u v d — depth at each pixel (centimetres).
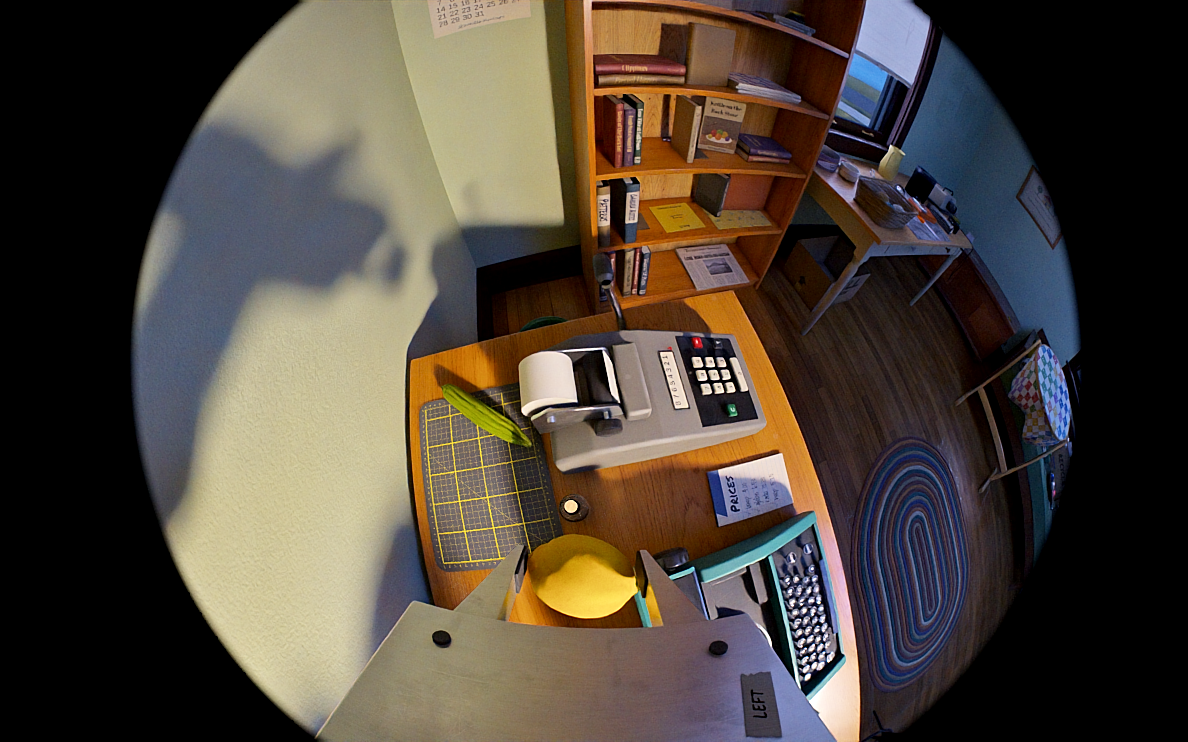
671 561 30.5
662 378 43.9
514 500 46.2
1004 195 81.4
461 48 58.4
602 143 100.3
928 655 53.8
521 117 88.5
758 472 47.3
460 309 109.3
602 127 97.2
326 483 27.9
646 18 59.7
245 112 10.5
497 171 105.6
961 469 106.9
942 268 126.0
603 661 6.7
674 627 8.3
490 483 47.3
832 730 19.3
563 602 14.4
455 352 58.6
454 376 56.3
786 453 49.2
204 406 11.7
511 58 67.2
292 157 23.0
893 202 89.8
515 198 119.2
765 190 121.1
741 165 95.6
